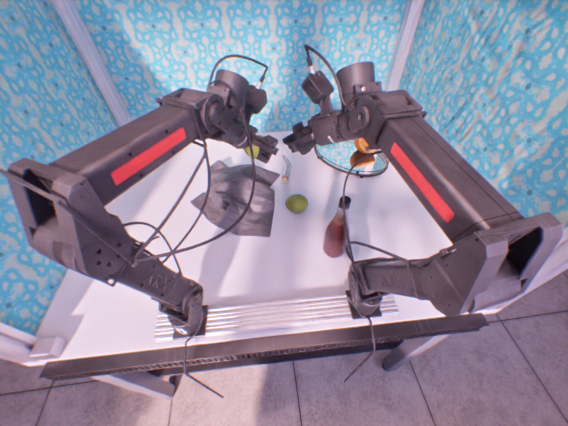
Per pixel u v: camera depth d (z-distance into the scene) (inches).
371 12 33.86
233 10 32.21
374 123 14.24
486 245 8.69
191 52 35.12
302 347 23.60
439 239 30.20
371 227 31.41
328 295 24.99
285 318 23.59
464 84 27.07
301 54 36.71
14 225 22.46
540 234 9.96
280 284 26.63
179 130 14.06
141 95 38.59
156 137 12.69
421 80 34.18
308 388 47.46
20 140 23.67
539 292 59.23
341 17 33.93
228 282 26.80
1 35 22.71
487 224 9.43
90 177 10.22
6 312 21.20
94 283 26.82
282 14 33.03
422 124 13.06
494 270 9.34
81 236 9.88
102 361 22.21
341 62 38.07
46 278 25.17
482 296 10.34
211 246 29.74
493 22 23.21
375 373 48.96
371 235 30.63
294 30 34.46
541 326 54.36
